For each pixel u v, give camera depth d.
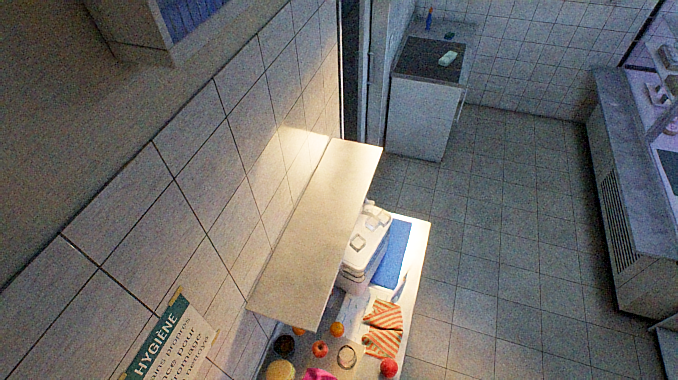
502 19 3.312
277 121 1.065
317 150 1.510
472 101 4.045
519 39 3.395
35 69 0.413
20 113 0.409
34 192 0.444
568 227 2.957
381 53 2.483
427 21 3.296
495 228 2.962
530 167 3.408
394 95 3.041
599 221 2.981
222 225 0.896
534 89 3.714
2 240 0.421
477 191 3.225
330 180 1.499
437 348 2.354
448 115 3.020
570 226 2.963
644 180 2.316
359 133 2.931
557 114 3.839
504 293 2.593
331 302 1.641
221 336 1.036
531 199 3.155
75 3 0.439
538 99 3.781
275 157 1.111
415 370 2.269
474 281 2.658
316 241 1.305
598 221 2.991
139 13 0.433
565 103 3.721
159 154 0.629
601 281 2.641
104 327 0.598
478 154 3.534
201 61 0.687
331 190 1.463
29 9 0.393
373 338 1.516
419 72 2.887
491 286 2.630
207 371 1.001
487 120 3.874
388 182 3.312
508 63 3.598
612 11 2.997
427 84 2.863
